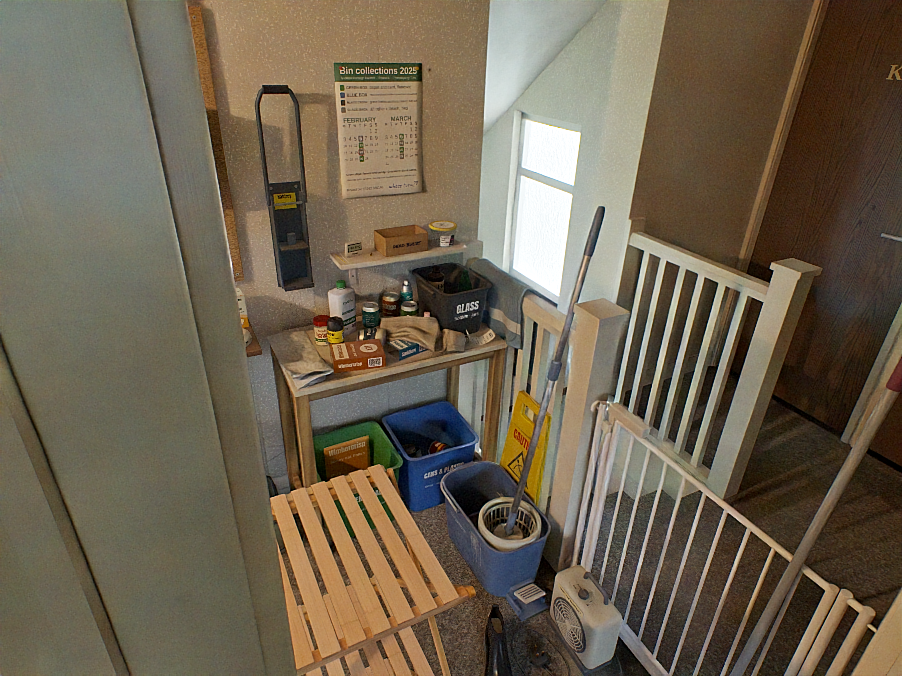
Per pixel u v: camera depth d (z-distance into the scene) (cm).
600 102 264.9
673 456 267.8
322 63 175.8
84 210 9.4
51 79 8.6
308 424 183.1
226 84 166.6
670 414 267.4
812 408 299.3
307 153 185.2
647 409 279.1
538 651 180.4
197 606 14.2
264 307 201.2
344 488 108.3
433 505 235.5
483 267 217.1
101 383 10.8
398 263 218.1
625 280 275.9
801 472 262.2
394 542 97.2
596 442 178.5
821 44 262.6
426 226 216.7
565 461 189.5
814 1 256.9
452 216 220.0
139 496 12.1
